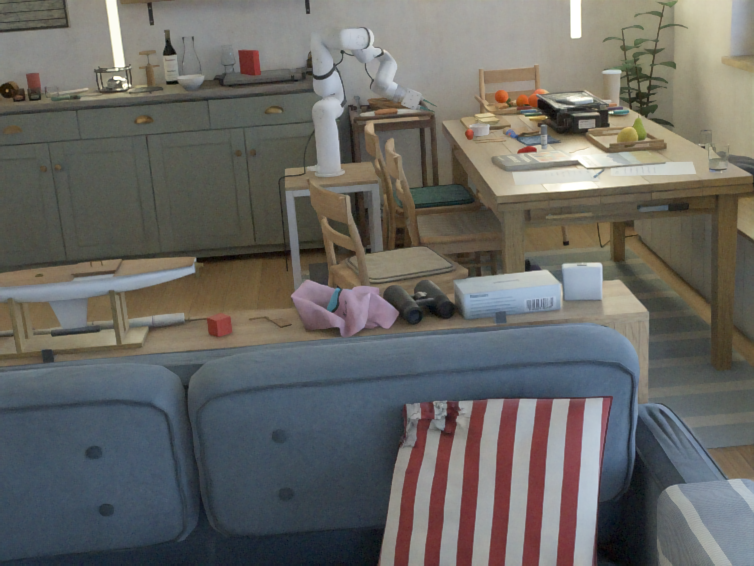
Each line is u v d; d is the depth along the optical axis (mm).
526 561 1981
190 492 2190
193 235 5838
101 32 5917
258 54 5676
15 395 2071
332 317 2431
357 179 4519
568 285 2542
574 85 6158
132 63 5975
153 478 2148
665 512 2017
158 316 2568
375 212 4531
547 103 4922
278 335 2467
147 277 2408
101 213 5772
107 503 2168
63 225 5771
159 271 2408
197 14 5919
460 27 6025
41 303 5456
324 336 2441
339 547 2386
